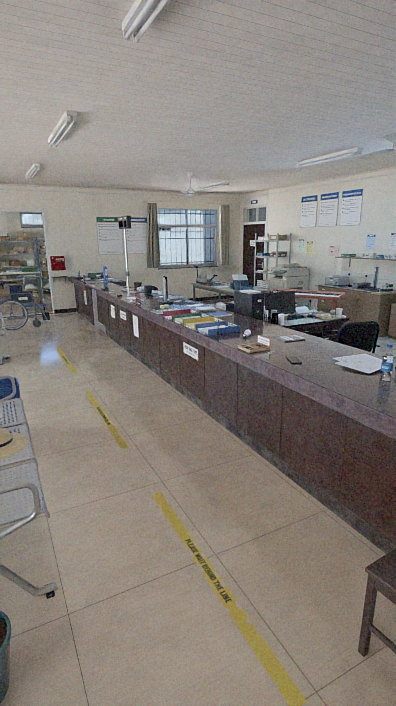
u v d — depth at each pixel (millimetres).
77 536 2397
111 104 3595
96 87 3189
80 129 4402
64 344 6788
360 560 2197
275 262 10113
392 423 1948
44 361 5851
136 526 2475
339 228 8148
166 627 1830
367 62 2783
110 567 2168
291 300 4950
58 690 1579
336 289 7642
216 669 1650
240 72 2929
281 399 2902
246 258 11226
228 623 1846
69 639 1780
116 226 9755
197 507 2644
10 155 5715
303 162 6327
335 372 2595
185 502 2695
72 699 1548
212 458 3230
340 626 1826
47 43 2466
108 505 2673
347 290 7425
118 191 9585
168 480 2942
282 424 2943
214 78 3034
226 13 2157
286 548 2287
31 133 4546
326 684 1590
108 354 6172
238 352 3127
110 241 9778
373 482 2255
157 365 5169
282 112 3878
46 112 3802
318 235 8686
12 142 4956
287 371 2625
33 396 4547
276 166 6828
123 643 1760
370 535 2322
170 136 4745
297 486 2855
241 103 3605
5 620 1578
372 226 7451
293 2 2062
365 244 7643
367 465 2277
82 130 4443
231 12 2148
